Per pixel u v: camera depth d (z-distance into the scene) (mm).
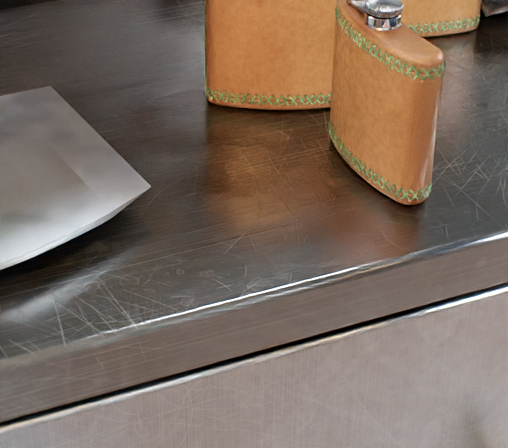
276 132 780
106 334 614
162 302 635
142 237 682
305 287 651
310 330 668
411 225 696
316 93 795
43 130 740
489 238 690
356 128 722
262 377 677
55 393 617
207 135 775
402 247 679
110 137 772
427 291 690
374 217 702
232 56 780
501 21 921
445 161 754
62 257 666
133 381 634
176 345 633
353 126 725
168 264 662
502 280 712
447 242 683
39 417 628
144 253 670
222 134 776
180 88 826
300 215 703
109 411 643
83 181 693
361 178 737
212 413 676
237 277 653
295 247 677
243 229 690
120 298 637
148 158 752
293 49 775
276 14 760
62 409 632
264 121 790
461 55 874
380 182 717
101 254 669
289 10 759
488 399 773
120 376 629
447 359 735
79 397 625
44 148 722
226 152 759
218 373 662
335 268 661
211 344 643
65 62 855
